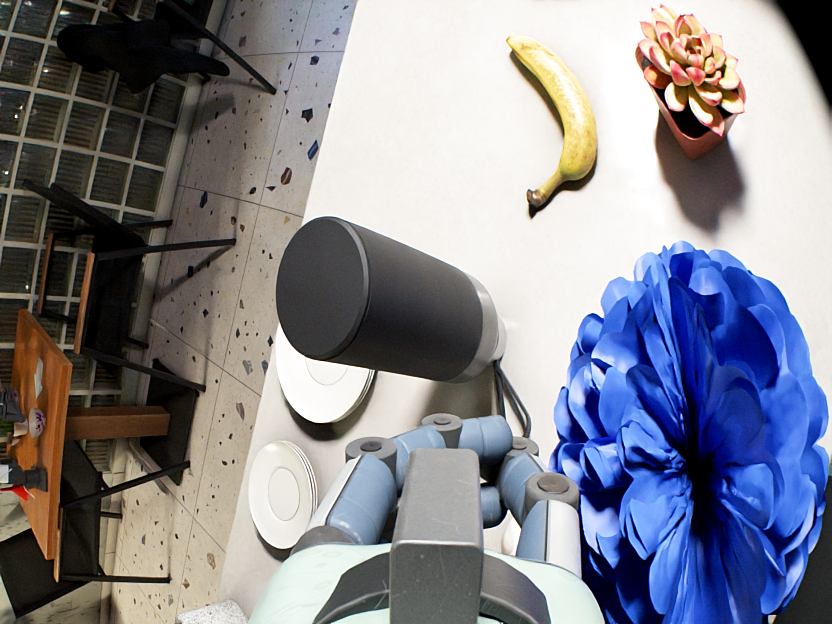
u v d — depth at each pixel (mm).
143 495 2722
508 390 474
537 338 448
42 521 1888
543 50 373
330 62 1710
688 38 206
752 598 170
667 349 212
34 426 1828
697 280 198
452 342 353
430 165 519
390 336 302
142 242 1879
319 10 1728
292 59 1849
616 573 238
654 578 203
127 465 2841
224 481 2219
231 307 2153
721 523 214
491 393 487
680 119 259
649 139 332
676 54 220
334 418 601
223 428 2212
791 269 234
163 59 1504
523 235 449
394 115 546
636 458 210
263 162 1991
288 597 106
